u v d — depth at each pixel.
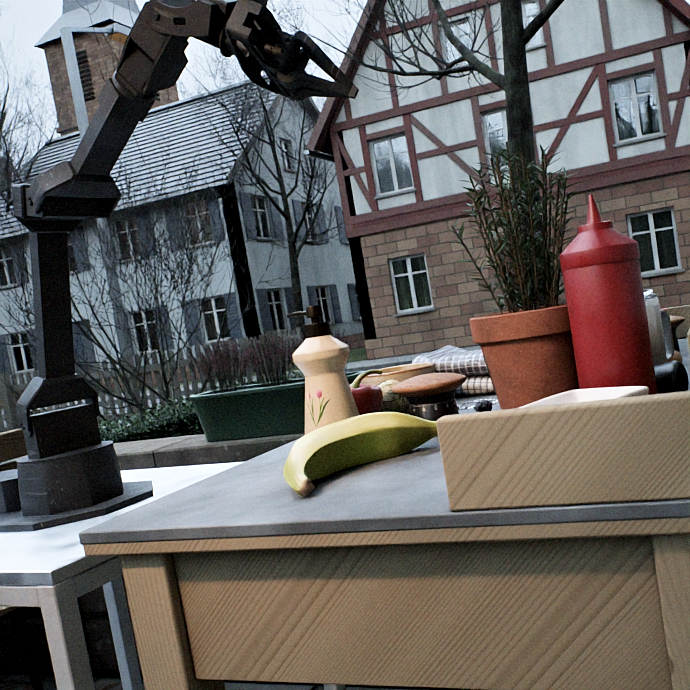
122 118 0.853
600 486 0.514
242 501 0.702
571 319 0.772
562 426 0.518
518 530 0.538
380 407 1.001
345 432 0.768
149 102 0.846
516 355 0.828
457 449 0.546
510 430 0.531
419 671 0.603
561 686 0.564
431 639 0.596
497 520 0.541
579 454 0.516
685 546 0.509
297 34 0.744
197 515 0.674
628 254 0.740
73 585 0.776
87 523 0.946
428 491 0.628
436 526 0.558
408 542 0.569
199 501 0.732
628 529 0.511
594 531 0.519
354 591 0.615
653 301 0.926
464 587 0.581
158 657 0.681
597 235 0.748
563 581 0.553
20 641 2.272
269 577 0.642
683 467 0.493
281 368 2.203
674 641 0.519
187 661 0.678
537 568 0.559
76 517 0.967
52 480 0.992
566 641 0.558
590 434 0.512
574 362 0.832
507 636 0.574
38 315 1.001
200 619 0.673
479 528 0.548
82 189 0.916
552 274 0.847
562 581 0.553
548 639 0.563
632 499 0.507
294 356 0.880
